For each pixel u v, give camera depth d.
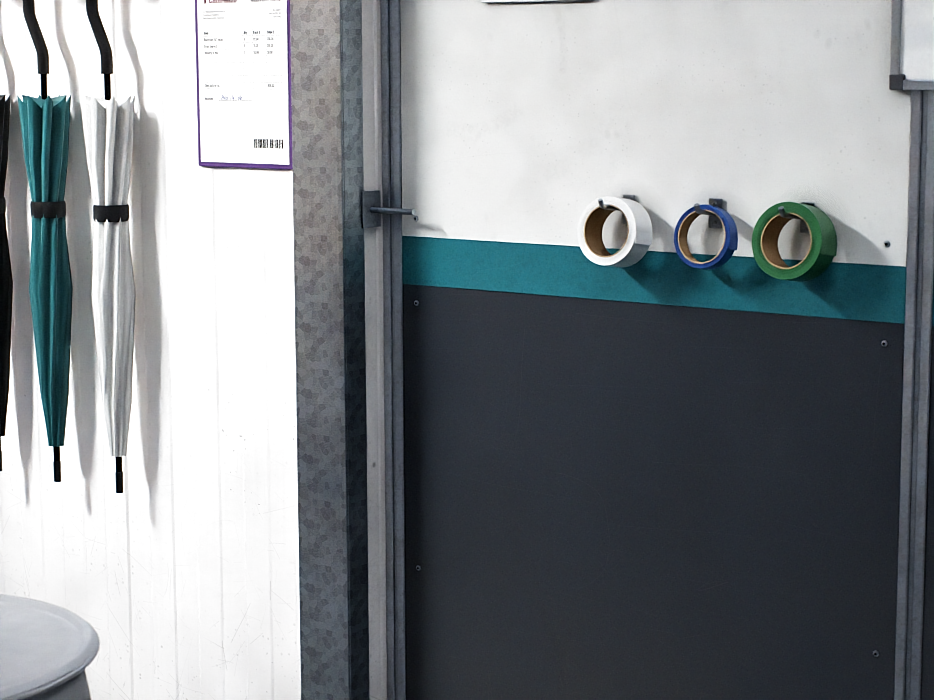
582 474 3.122
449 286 3.237
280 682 3.573
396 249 3.291
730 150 2.897
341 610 3.318
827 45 2.785
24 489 3.932
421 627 3.359
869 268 2.786
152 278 3.646
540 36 3.073
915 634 2.807
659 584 3.060
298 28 3.225
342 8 3.172
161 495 3.699
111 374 3.635
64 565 3.893
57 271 3.713
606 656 3.136
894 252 2.761
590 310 3.077
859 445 2.828
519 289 3.154
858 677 2.872
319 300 3.266
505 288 3.170
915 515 2.786
